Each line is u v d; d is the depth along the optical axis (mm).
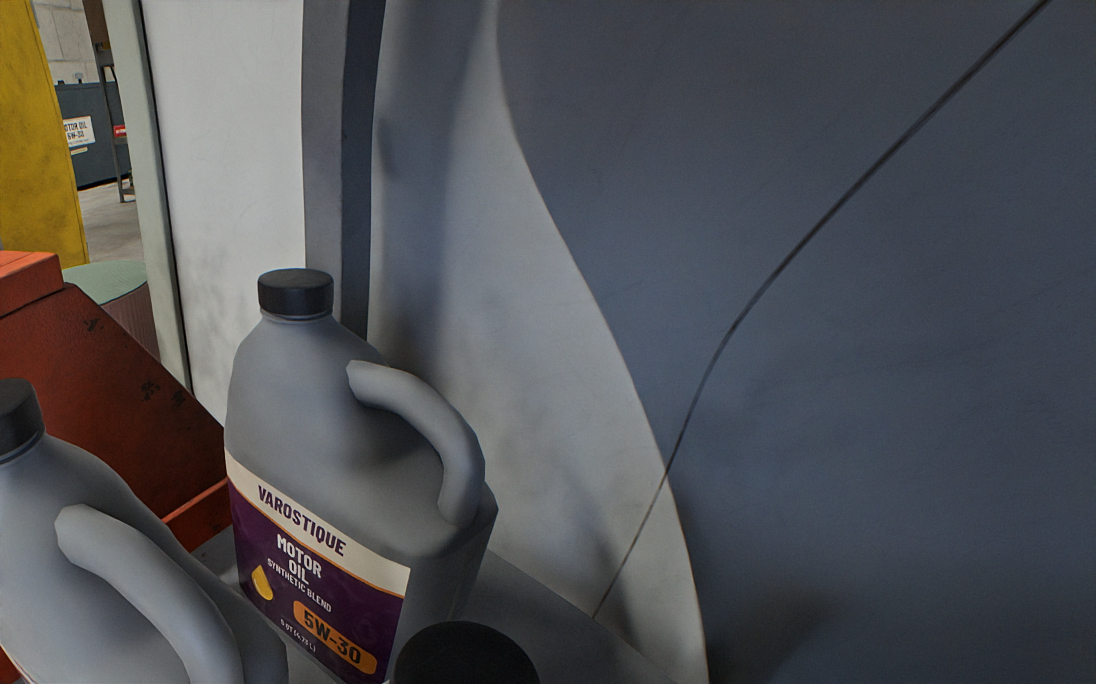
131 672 271
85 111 3305
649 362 346
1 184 1295
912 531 281
